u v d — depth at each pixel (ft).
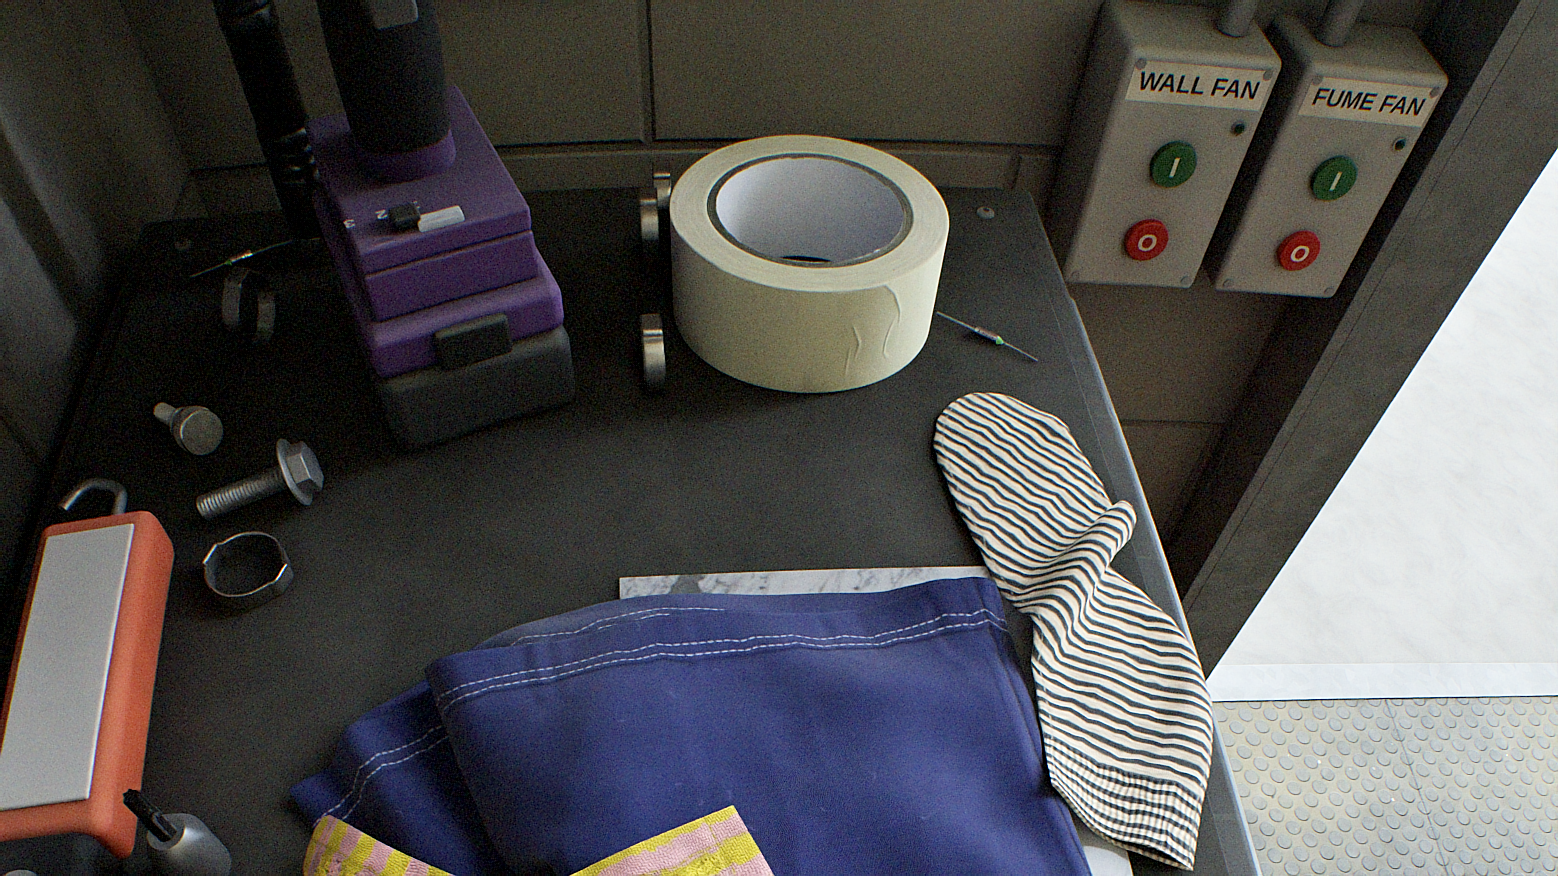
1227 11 1.634
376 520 1.288
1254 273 2.046
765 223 1.467
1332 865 4.676
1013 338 1.481
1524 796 4.891
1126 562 1.311
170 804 1.115
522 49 1.722
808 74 1.812
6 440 1.306
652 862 0.971
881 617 1.225
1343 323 2.152
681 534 1.294
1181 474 2.865
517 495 1.312
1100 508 1.334
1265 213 1.916
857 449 1.368
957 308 1.503
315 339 1.427
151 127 1.683
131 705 1.095
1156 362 2.496
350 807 1.109
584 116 1.851
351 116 1.067
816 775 1.071
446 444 1.345
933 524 1.320
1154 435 2.725
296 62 1.690
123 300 1.479
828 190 1.426
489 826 1.051
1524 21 1.562
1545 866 4.732
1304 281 2.065
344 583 1.245
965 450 1.362
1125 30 1.647
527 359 1.275
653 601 1.210
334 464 1.326
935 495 1.341
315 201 1.282
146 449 1.331
